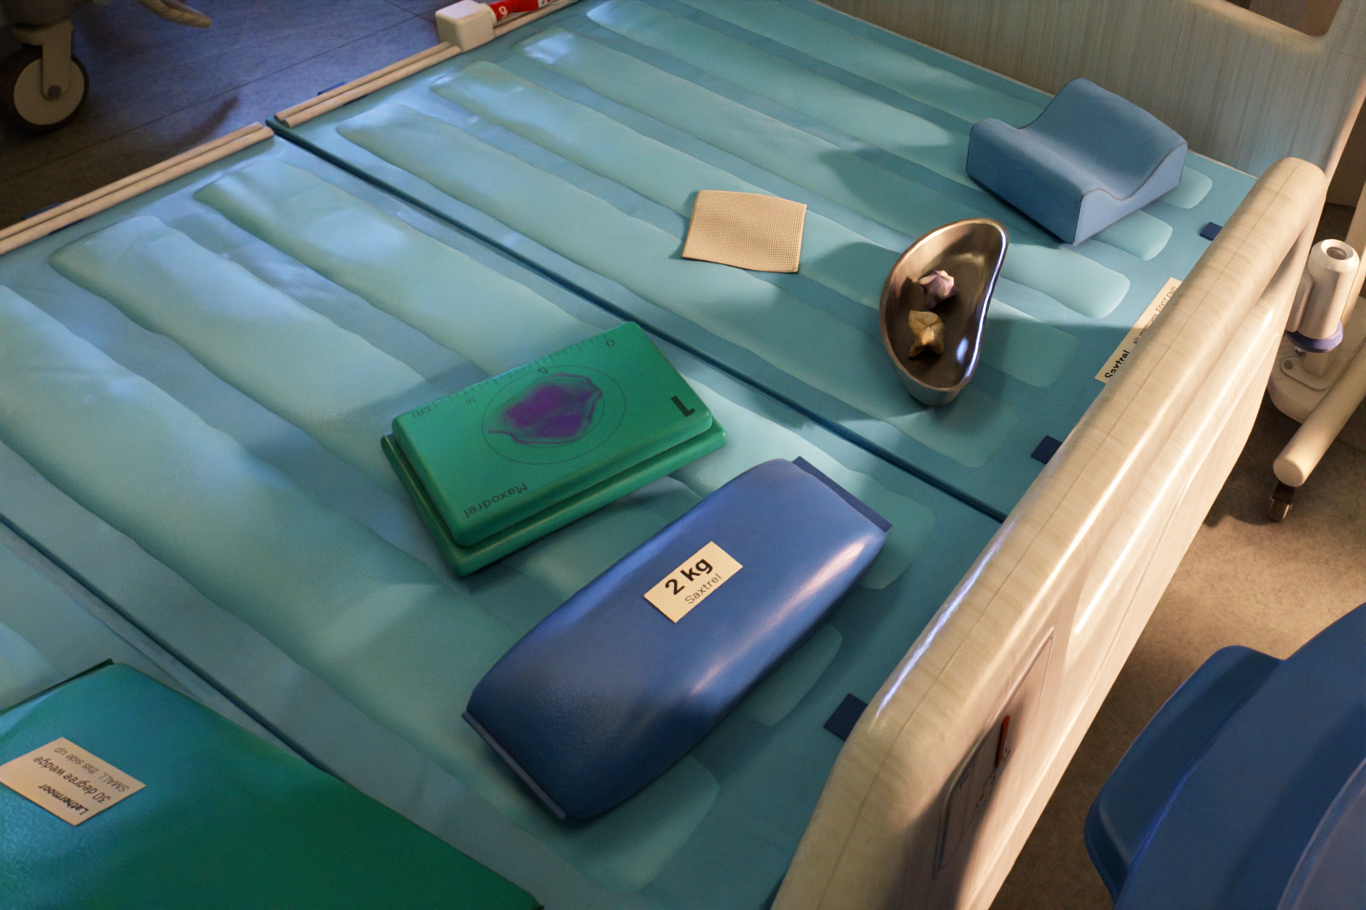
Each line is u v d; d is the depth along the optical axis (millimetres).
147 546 743
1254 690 503
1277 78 1286
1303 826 449
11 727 605
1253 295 779
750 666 690
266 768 623
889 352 915
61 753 597
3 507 753
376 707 681
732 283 1011
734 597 703
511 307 951
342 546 756
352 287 950
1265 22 1283
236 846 576
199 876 555
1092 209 1101
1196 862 440
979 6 1430
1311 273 1365
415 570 753
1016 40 1427
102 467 781
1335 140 1288
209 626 708
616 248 1025
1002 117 1284
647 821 648
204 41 2270
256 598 722
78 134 1996
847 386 933
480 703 656
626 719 641
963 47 1469
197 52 2237
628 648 670
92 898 530
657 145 1159
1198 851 443
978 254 1076
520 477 775
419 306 939
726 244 1056
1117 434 643
